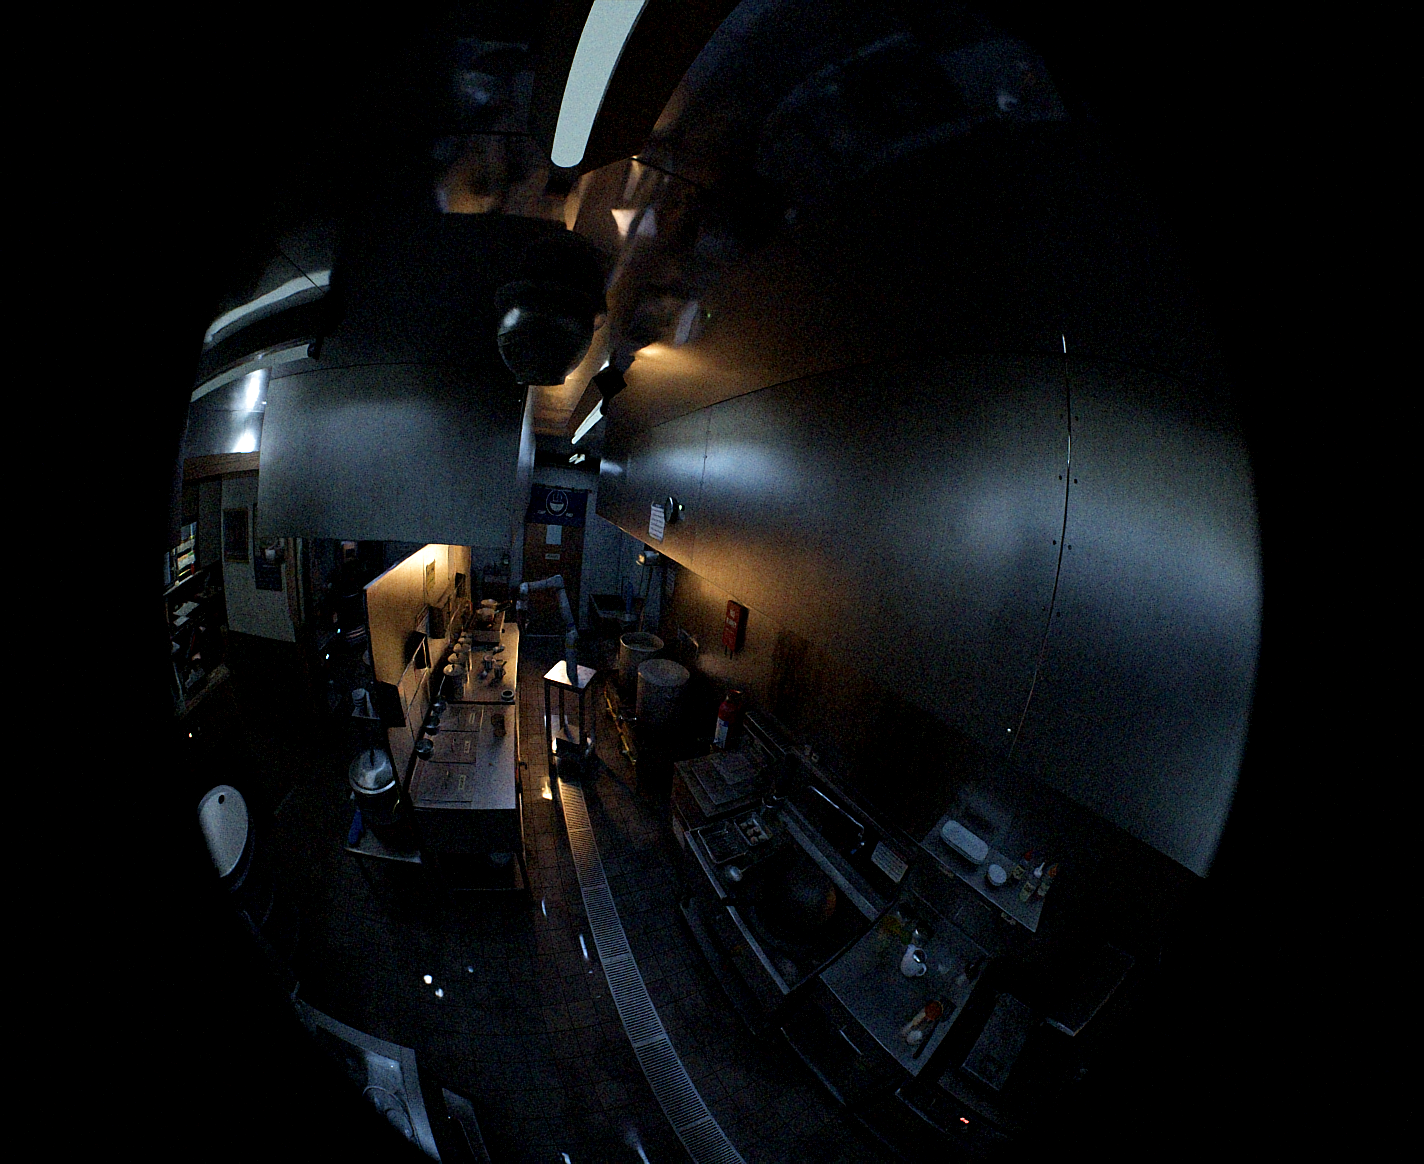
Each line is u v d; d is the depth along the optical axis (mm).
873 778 1444
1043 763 313
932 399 511
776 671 2138
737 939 1137
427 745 1210
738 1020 1128
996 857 801
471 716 1843
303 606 1311
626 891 1842
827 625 746
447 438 918
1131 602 206
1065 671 303
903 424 572
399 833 1125
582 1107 503
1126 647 210
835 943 1040
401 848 1076
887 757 1391
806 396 812
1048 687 326
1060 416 298
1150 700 158
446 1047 440
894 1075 443
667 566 3764
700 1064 866
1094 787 222
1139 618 192
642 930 1600
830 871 1494
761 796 1869
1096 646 258
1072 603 300
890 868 1250
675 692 2779
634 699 3374
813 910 1200
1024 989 447
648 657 3293
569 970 1216
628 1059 829
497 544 1097
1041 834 683
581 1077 660
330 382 567
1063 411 292
